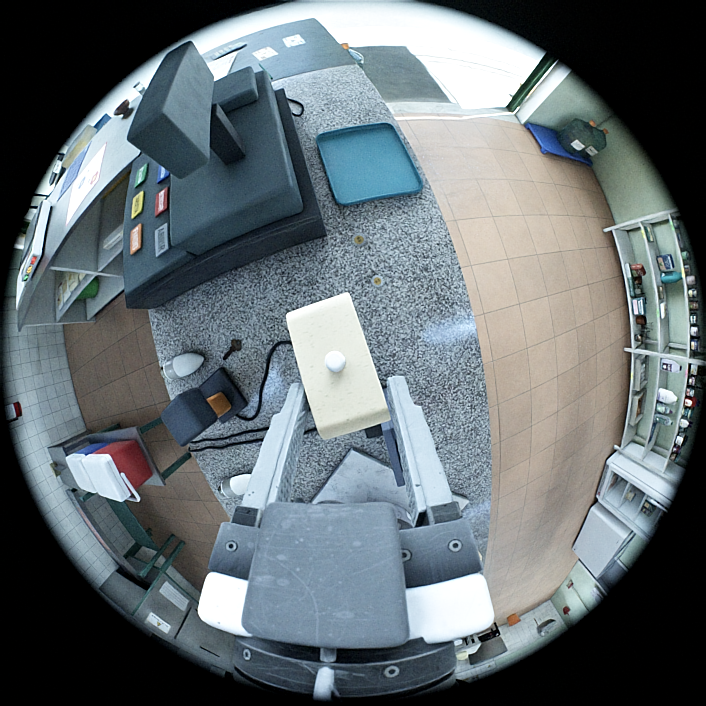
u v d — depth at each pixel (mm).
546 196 1201
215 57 287
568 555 1677
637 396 1172
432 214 387
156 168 255
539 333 1320
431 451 97
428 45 970
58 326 1253
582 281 1269
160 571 1037
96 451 813
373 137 364
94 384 1397
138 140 69
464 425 429
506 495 1459
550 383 1356
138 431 1001
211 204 226
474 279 1291
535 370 1347
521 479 1444
